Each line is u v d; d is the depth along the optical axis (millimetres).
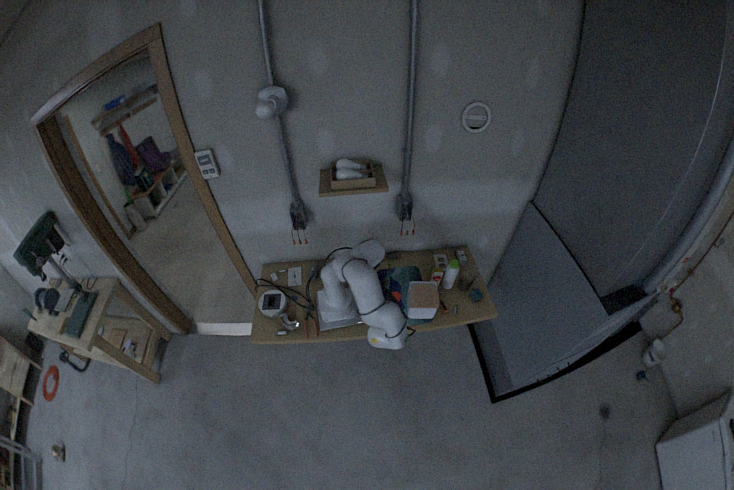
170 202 3451
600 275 721
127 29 419
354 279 648
